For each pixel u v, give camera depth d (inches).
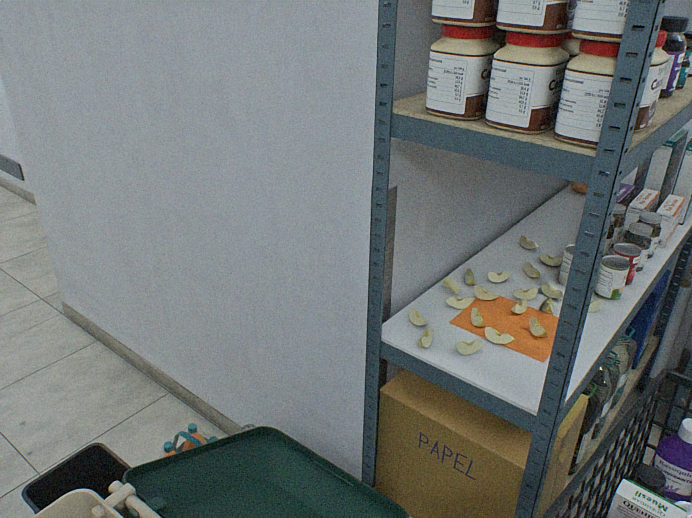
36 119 99.48
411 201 60.31
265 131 63.79
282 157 63.58
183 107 71.68
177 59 68.96
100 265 104.87
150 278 94.23
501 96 41.50
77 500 46.59
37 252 149.22
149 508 46.06
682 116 50.67
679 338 107.58
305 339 73.28
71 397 102.82
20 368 109.48
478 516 61.16
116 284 103.49
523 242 76.16
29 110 99.94
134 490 47.25
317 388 75.57
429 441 61.74
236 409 91.97
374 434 64.86
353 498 59.15
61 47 85.18
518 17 38.64
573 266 42.23
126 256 96.84
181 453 56.49
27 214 169.37
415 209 61.50
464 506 61.94
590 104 37.84
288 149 62.51
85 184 96.70
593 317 62.26
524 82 40.06
